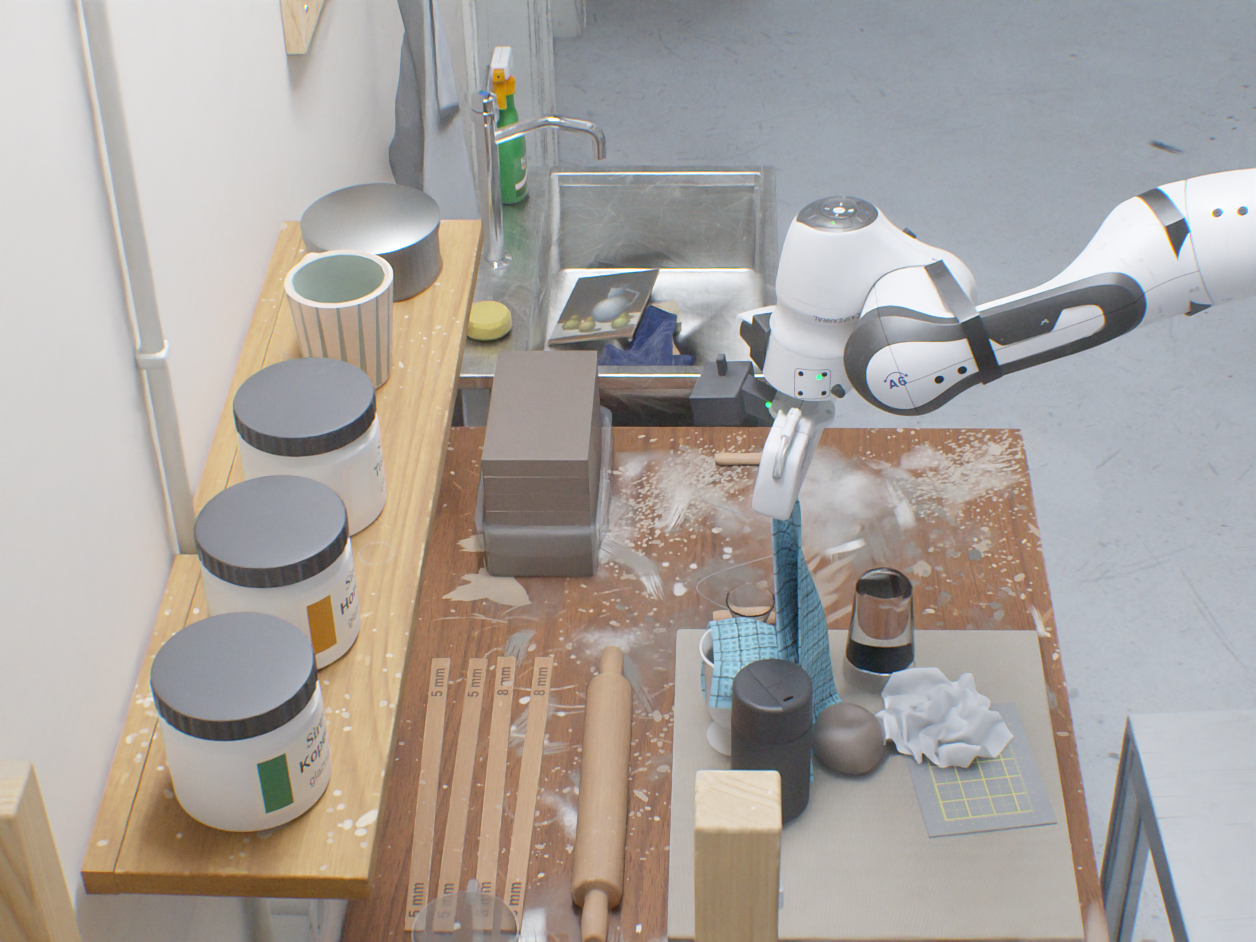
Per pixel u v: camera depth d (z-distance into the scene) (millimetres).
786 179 4905
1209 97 5189
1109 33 5475
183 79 1513
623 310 3180
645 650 2453
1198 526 3880
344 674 1387
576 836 2188
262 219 1783
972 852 2154
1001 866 2138
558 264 3310
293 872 1252
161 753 1333
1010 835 2170
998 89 5236
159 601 1461
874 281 1936
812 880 2131
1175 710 3504
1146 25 5511
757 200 3226
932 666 2374
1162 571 3783
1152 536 3861
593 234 3284
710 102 5211
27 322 1175
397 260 1714
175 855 1264
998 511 2635
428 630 2489
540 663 2428
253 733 1230
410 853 2215
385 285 1592
